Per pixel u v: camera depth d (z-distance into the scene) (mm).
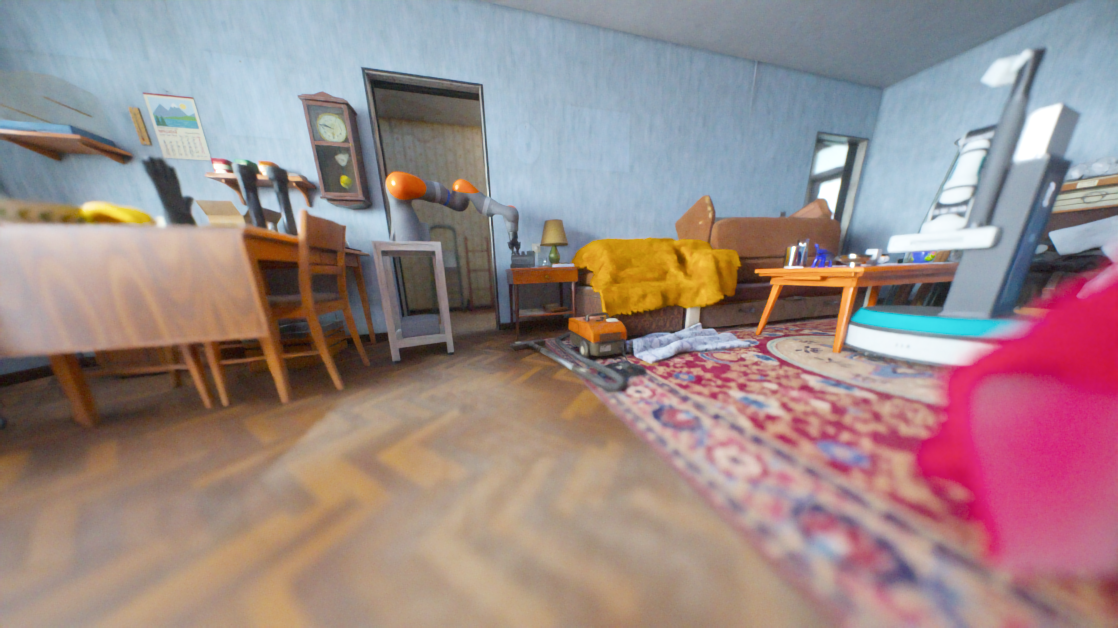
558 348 1819
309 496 649
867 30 2309
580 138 2333
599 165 2429
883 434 793
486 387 1243
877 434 794
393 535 542
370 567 484
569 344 1910
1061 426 348
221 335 983
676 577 451
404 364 1619
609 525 547
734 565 465
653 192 2627
